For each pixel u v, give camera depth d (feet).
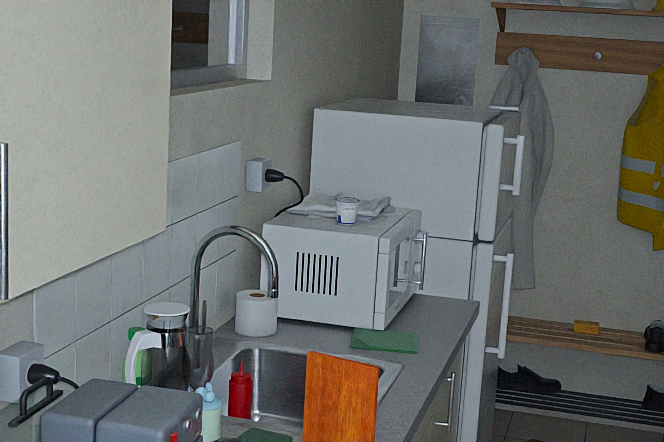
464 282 11.115
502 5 14.328
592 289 15.654
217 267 9.263
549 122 15.152
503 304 11.169
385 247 9.404
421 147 10.987
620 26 14.922
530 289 15.892
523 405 15.232
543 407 15.164
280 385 8.996
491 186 10.869
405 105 12.162
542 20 15.181
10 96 3.930
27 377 6.084
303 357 8.917
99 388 5.424
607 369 15.800
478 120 10.948
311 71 11.466
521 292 15.935
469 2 15.401
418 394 8.150
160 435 4.946
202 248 8.126
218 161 9.018
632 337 15.245
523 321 15.744
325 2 11.702
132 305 7.675
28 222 4.144
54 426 5.056
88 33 4.442
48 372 6.075
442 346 9.350
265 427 7.315
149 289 7.932
